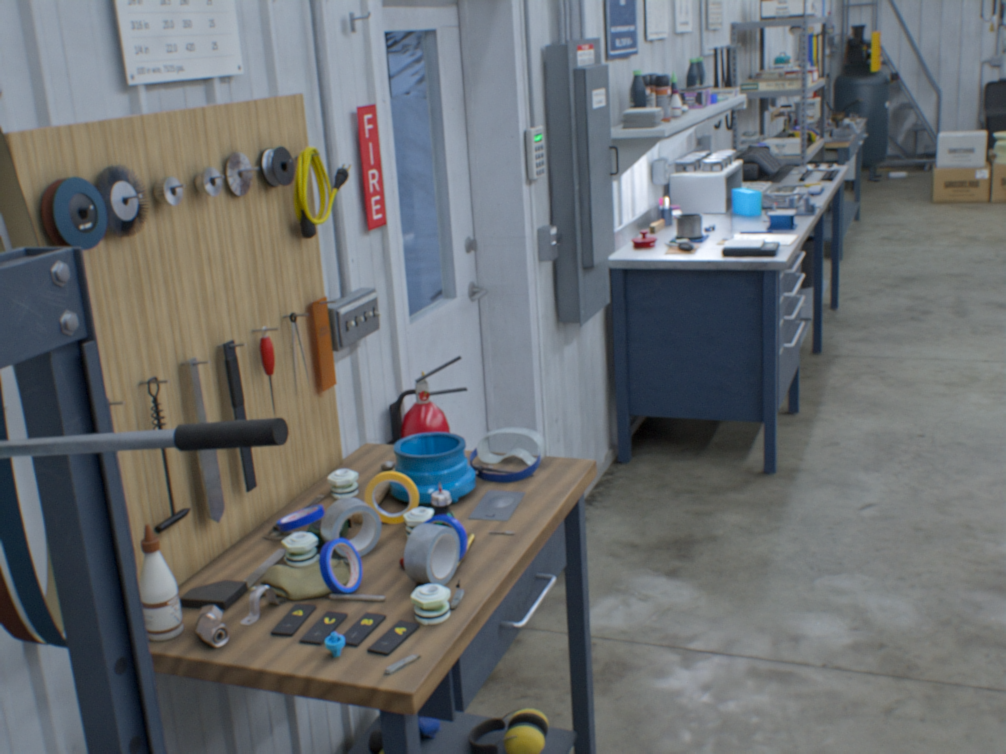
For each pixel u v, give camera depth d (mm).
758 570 3990
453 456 2402
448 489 2392
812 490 4632
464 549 2102
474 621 1950
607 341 4991
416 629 1910
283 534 2323
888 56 13744
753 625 3630
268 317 2372
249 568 2180
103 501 1459
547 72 4026
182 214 2089
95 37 1923
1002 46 13343
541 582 2327
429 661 1811
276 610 2009
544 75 4068
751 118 8302
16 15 1762
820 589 3830
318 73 2559
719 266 4624
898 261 8740
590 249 4196
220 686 2338
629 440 5016
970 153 11053
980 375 5928
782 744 3026
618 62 4898
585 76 4023
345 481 2476
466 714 2874
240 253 2267
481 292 3895
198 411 2112
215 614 1942
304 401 2521
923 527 4236
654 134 4626
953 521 4269
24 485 1818
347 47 2731
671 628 3645
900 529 4232
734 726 3117
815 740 3034
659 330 4839
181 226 2088
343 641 1836
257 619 1979
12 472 1589
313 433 2564
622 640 3592
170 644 1917
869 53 12857
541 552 2319
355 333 2689
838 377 6049
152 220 2011
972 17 13384
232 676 1847
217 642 1903
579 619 2682
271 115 2350
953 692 3206
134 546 2002
